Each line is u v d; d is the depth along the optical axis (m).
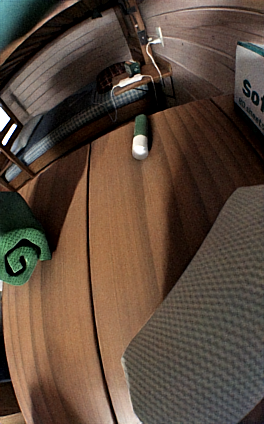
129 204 0.117
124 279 0.094
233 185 0.096
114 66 1.197
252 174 0.094
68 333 0.087
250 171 0.096
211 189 0.101
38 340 0.090
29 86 1.336
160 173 0.120
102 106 1.094
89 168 0.155
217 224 0.055
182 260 0.088
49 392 0.065
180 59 0.483
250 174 0.095
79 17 0.798
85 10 0.697
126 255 0.101
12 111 1.492
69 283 0.104
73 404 0.058
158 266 0.091
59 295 0.103
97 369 0.072
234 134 0.114
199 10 0.186
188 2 0.189
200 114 0.137
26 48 0.680
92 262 0.106
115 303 0.089
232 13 0.117
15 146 1.286
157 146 0.133
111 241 0.108
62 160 0.178
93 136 1.350
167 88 0.903
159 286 0.086
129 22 0.922
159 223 0.103
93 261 0.106
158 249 0.096
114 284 0.095
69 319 0.092
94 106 1.091
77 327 0.088
